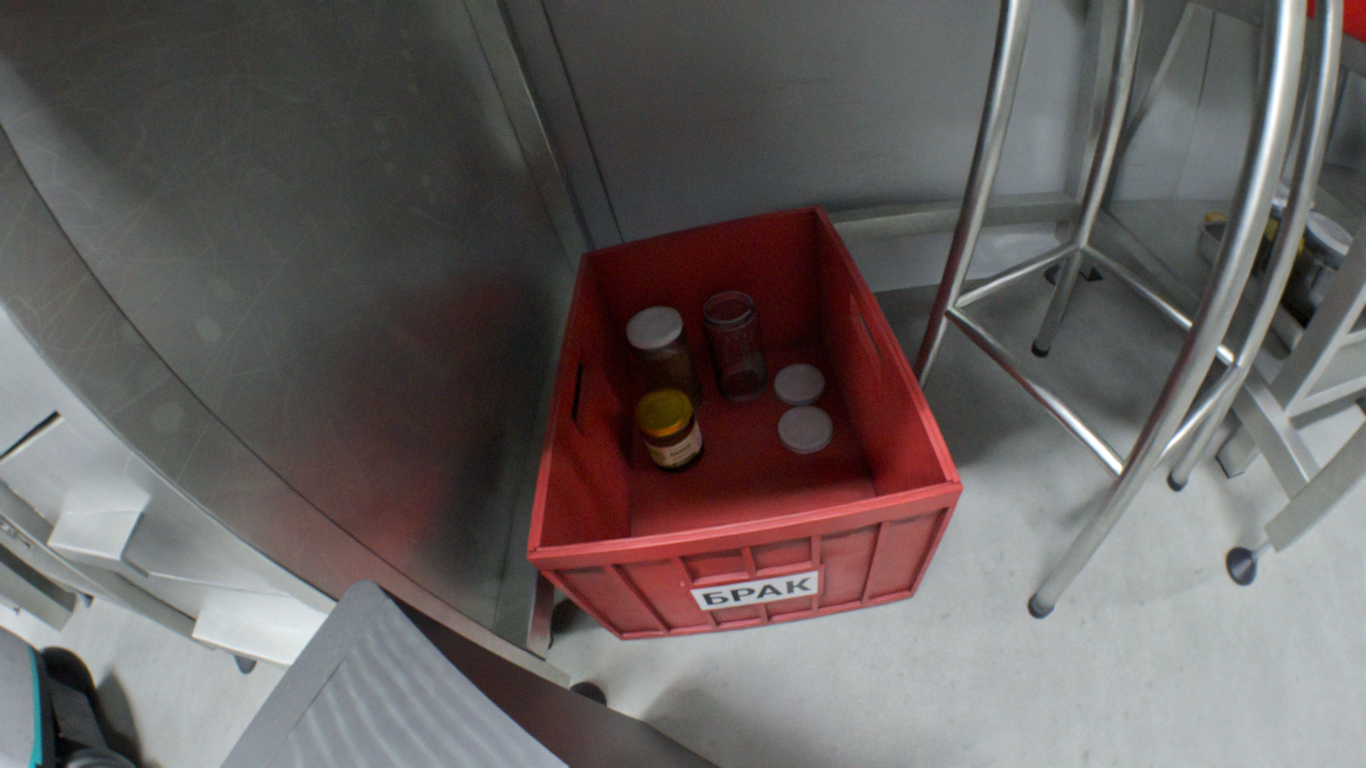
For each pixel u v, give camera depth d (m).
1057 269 0.681
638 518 0.579
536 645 0.358
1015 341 0.635
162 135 0.130
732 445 0.620
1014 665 0.374
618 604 0.414
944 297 0.418
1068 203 0.581
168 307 0.143
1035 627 0.391
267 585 0.245
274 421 0.201
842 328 0.556
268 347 0.201
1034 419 0.545
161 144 0.130
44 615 0.586
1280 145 0.108
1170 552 0.380
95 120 0.093
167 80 0.125
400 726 0.123
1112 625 0.361
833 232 0.516
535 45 0.505
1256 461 0.391
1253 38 0.336
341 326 0.257
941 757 0.341
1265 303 0.240
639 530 0.568
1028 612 0.403
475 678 0.141
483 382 0.420
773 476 0.577
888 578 0.408
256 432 0.188
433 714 0.125
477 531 0.372
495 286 0.463
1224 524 0.368
